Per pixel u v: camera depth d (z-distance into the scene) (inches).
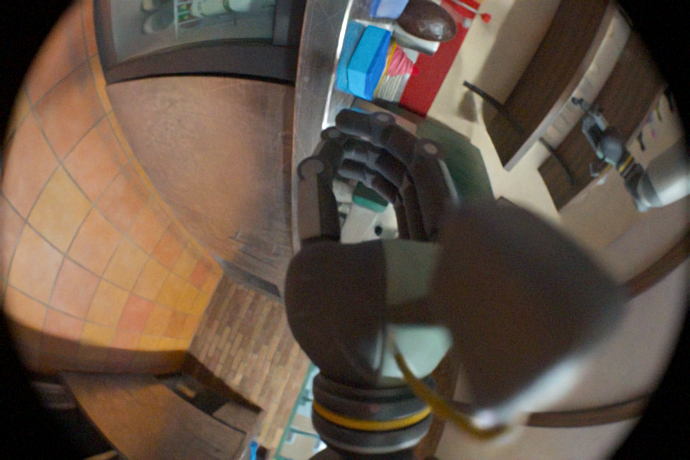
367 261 2.71
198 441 17.02
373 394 2.24
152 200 28.56
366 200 14.61
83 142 9.54
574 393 15.05
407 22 8.58
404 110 24.78
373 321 2.32
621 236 18.30
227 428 27.77
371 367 2.28
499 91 18.60
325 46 5.08
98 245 16.68
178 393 35.60
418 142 3.89
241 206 18.34
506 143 18.19
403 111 24.48
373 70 6.53
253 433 30.01
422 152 3.77
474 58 16.73
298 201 4.46
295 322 3.04
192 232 34.93
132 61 6.08
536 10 6.36
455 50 16.99
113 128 14.24
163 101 9.46
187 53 6.35
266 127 10.04
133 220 24.67
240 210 19.10
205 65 7.08
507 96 18.52
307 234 3.94
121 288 22.96
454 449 38.08
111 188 17.74
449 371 66.64
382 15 6.32
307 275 2.93
